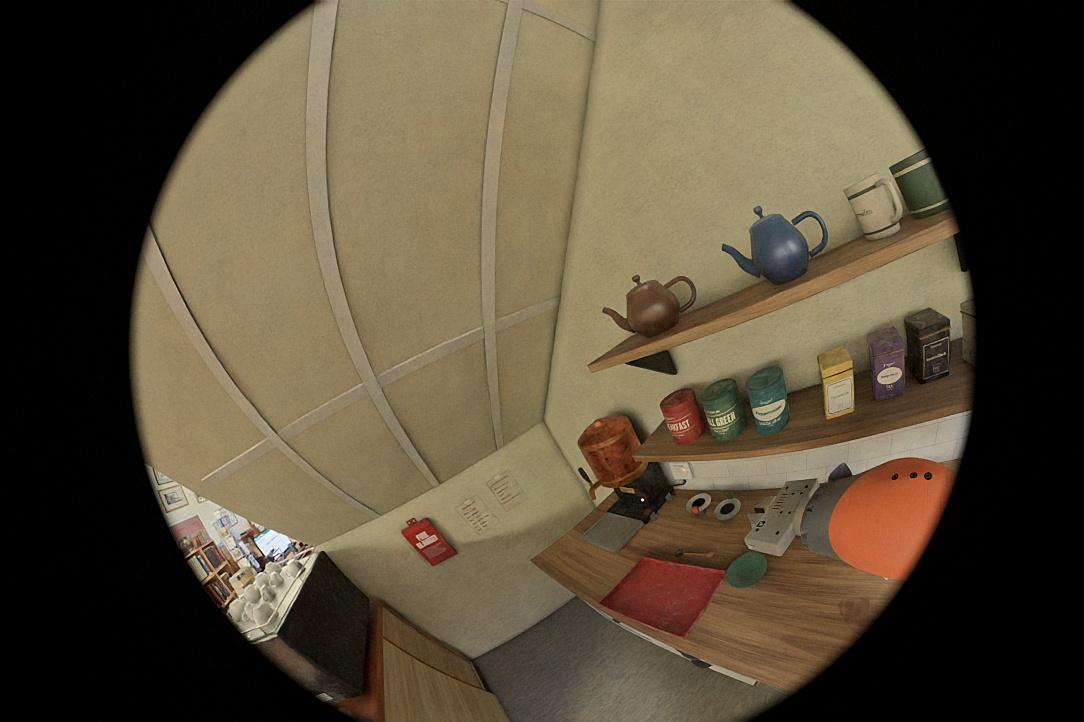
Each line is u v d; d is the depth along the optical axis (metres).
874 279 0.190
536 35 0.261
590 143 0.592
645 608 0.390
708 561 0.448
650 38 0.243
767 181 0.319
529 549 1.211
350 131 0.228
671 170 0.483
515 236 0.690
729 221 0.444
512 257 0.727
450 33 0.175
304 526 0.509
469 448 1.117
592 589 0.558
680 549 0.554
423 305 0.609
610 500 1.061
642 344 0.552
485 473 1.246
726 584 0.329
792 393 0.437
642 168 0.535
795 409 0.384
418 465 0.907
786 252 0.261
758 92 0.193
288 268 0.287
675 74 0.293
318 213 0.283
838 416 0.251
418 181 0.412
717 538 0.513
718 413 0.487
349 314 0.456
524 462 1.370
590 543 0.817
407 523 0.941
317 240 0.312
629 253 0.697
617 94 0.434
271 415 0.348
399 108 0.262
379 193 0.366
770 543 0.171
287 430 0.399
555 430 1.438
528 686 0.435
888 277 0.156
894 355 0.134
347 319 0.457
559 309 1.016
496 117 0.409
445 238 0.549
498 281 0.743
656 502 0.843
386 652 0.284
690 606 0.324
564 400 1.246
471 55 0.247
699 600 0.327
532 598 1.082
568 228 0.808
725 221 0.452
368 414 0.627
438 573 0.905
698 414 0.583
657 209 0.570
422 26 0.131
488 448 1.238
